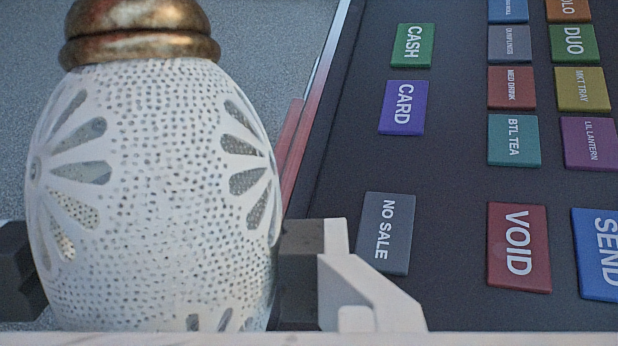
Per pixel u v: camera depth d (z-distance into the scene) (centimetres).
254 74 178.3
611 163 25.4
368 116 31.2
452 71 32.6
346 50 38.0
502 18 34.7
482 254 23.7
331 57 38.8
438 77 32.4
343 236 10.2
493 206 25.0
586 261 22.2
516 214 24.4
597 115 28.0
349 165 28.8
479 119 29.4
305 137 33.5
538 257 22.8
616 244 22.5
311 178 30.2
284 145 33.8
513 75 30.8
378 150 29.2
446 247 24.3
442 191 26.5
